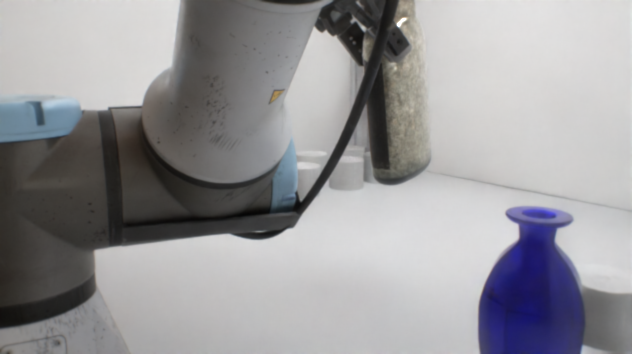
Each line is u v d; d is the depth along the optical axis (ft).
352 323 1.635
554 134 3.067
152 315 1.684
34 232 1.043
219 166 1.040
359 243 2.328
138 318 1.664
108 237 1.126
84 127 1.098
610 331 1.471
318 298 1.803
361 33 1.716
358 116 0.958
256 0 0.729
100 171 1.070
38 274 1.058
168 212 1.138
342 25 1.696
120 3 2.921
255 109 0.958
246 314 1.691
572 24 2.919
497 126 3.326
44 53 2.725
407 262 2.116
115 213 1.095
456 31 3.458
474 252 2.224
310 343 1.522
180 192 1.104
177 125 1.016
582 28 2.883
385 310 1.719
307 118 3.840
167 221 1.150
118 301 1.779
